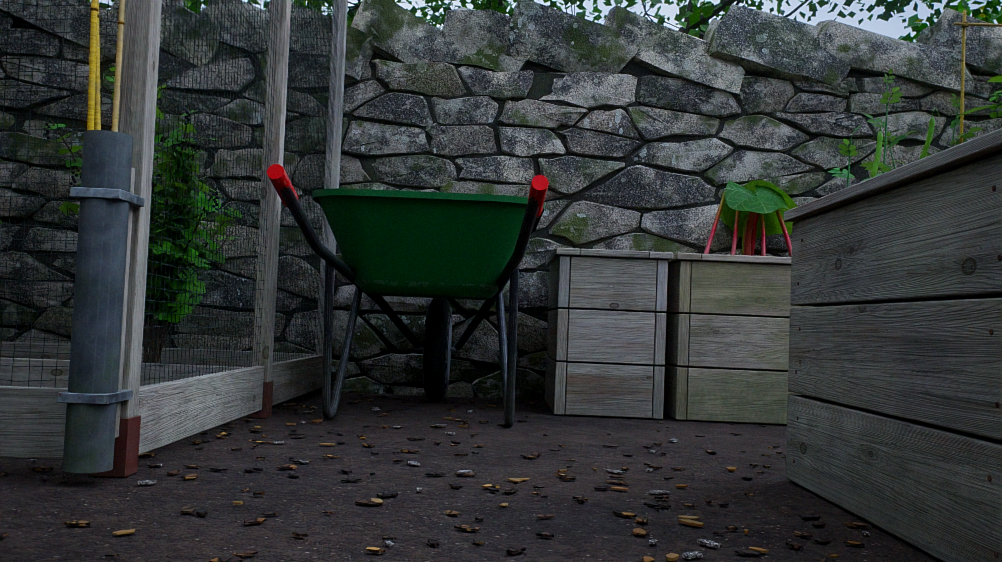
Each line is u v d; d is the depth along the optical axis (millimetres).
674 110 3304
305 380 2847
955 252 1099
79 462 1349
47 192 3279
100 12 3295
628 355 2716
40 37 3247
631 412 2708
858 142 3288
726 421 2708
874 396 1311
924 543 1148
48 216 3276
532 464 1748
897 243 1257
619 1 4475
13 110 3306
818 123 3278
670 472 1723
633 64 3328
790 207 3054
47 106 3296
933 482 1131
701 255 2721
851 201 1433
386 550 1055
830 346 1488
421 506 1311
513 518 1256
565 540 1140
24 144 3278
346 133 3302
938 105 3294
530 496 1422
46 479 1382
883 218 1306
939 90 3298
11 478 1407
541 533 1143
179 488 1375
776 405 2709
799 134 3289
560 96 3300
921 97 3307
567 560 1044
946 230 1123
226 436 1968
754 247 3092
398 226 2307
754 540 1188
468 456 1817
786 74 3283
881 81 3297
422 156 3281
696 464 1842
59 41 3307
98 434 1360
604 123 3287
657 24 3311
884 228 1301
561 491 1476
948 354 1105
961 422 1069
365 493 1391
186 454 1701
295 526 1156
